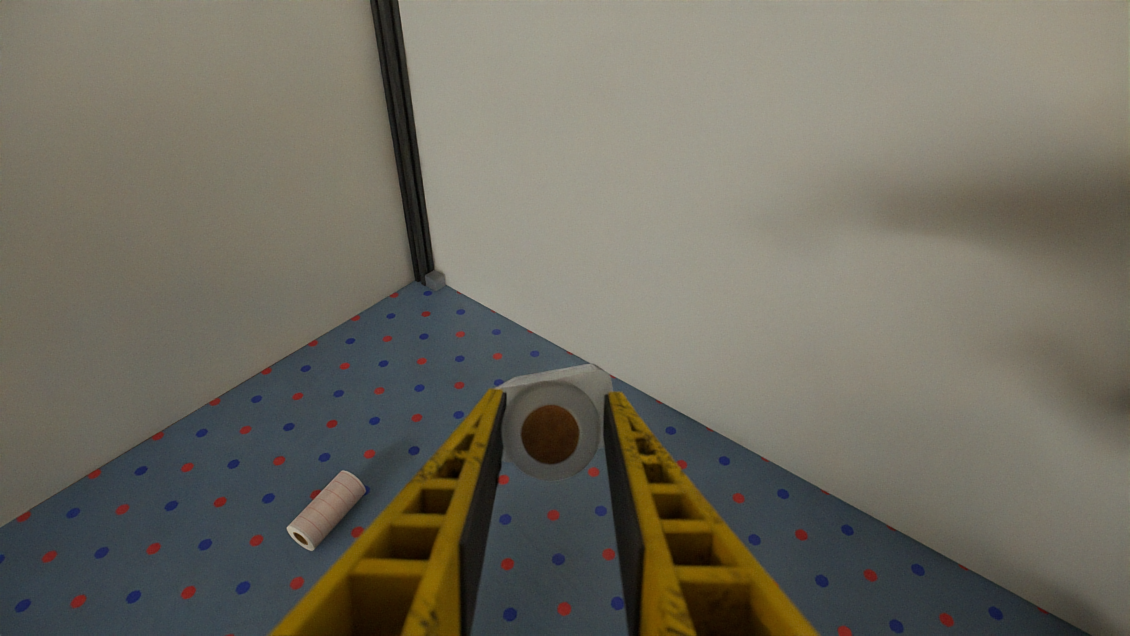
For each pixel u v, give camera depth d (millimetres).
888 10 361
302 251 666
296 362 698
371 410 645
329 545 526
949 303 421
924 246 413
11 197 448
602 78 508
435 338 733
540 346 725
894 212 415
